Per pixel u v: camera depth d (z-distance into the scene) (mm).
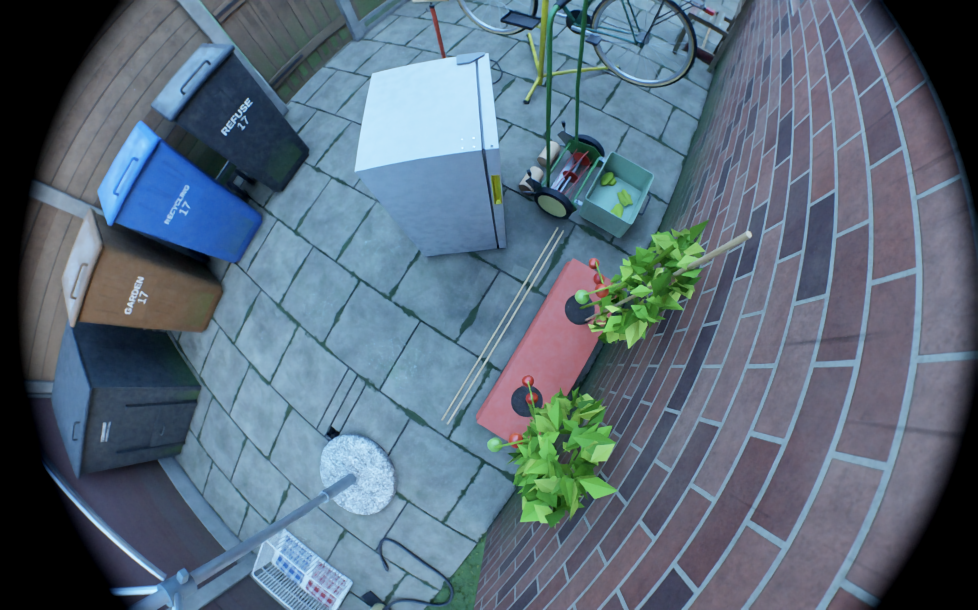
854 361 219
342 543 1390
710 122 1471
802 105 495
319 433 1528
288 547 1369
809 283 351
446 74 909
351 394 1563
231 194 1457
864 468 150
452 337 1598
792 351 337
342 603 1295
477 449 1485
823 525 159
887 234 211
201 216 1301
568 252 1655
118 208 772
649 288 714
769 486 257
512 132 1822
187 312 1457
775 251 481
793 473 234
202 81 874
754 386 389
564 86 1893
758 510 250
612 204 1630
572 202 1541
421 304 1639
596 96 1866
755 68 934
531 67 1944
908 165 180
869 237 243
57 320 821
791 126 536
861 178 274
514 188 1742
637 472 583
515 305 1615
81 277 705
